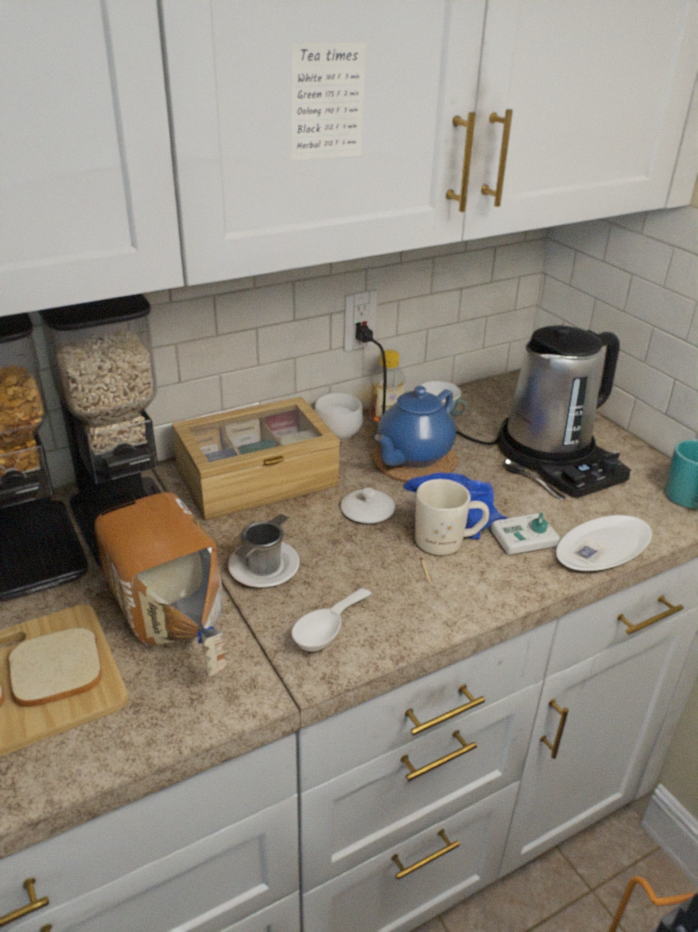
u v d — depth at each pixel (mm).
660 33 1157
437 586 1209
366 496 1340
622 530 1326
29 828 876
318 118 967
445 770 1311
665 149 1266
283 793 1101
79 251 910
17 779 918
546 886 1748
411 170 1068
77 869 965
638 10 1118
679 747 1715
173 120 880
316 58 930
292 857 1198
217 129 908
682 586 1383
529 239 1646
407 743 1198
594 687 1430
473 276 1622
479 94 1052
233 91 903
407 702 1137
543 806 1586
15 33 777
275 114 940
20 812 884
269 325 1445
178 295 1329
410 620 1147
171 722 989
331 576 1223
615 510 1382
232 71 892
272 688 1038
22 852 903
